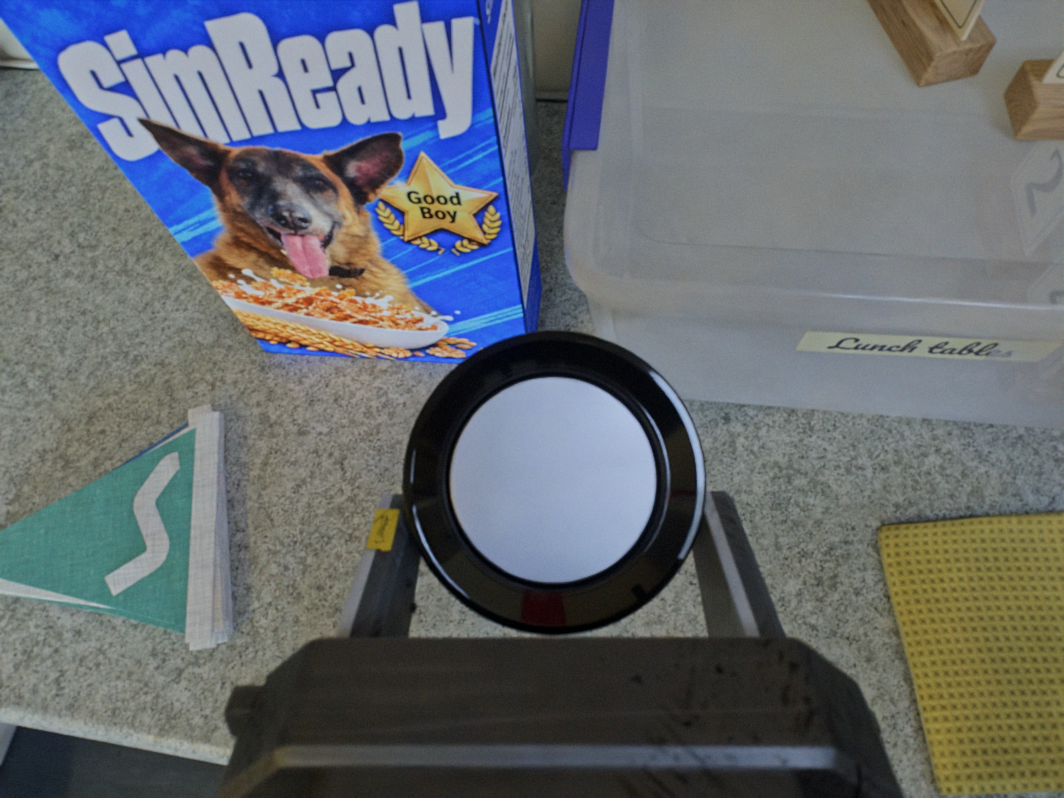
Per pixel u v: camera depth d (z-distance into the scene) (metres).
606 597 0.190
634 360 0.190
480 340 0.539
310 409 0.569
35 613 0.518
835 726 0.126
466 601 0.186
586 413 0.197
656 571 0.188
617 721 0.126
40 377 0.601
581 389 0.198
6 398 0.595
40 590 0.507
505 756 0.123
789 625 0.475
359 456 0.549
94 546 0.515
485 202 0.402
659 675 0.133
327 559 0.518
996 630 0.454
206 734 0.475
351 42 0.318
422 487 0.190
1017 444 0.514
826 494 0.510
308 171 0.395
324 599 0.506
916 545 0.477
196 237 0.461
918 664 0.449
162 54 0.335
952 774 0.423
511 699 0.130
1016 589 0.463
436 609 0.497
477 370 0.191
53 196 0.685
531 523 0.195
